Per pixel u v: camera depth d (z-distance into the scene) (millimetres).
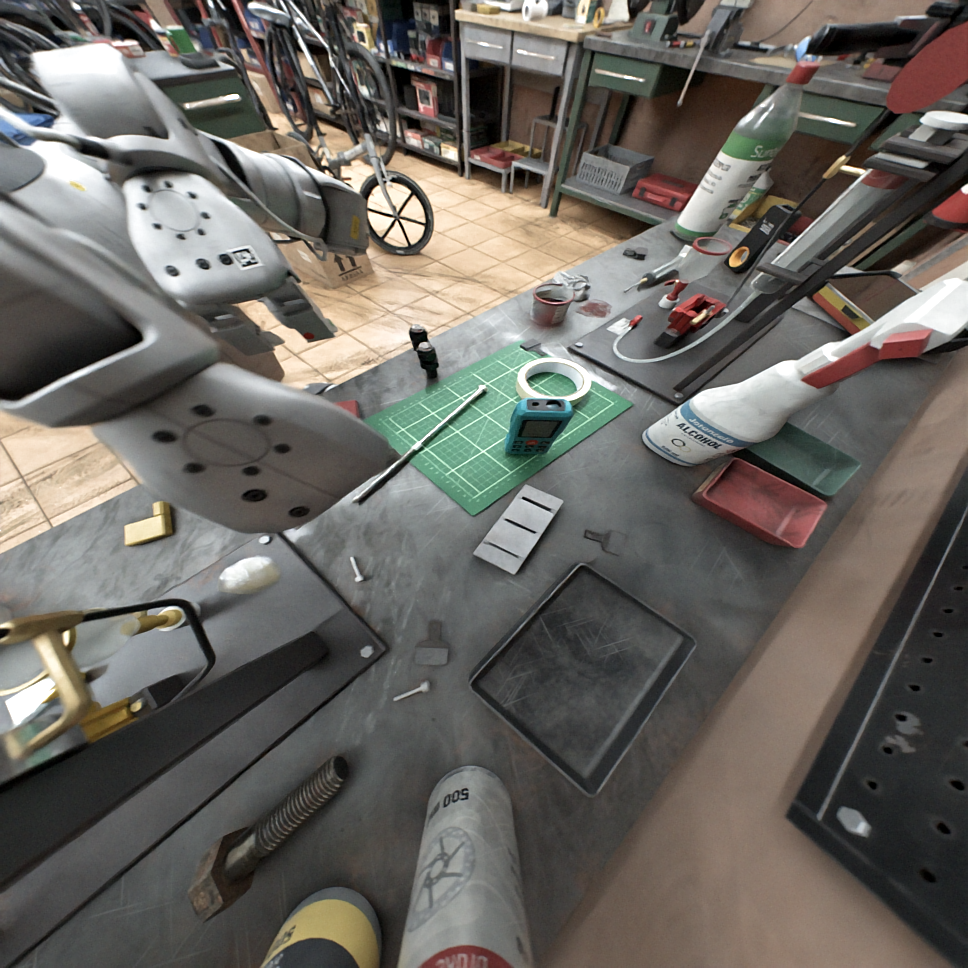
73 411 78
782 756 203
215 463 105
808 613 278
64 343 76
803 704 220
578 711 244
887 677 187
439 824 187
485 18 1761
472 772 223
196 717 144
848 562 294
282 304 233
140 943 189
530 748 236
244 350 252
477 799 200
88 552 299
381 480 333
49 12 2805
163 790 216
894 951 125
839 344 193
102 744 114
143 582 287
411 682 254
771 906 155
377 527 316
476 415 383
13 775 90
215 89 1415
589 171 2065
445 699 249
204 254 188
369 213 2346
